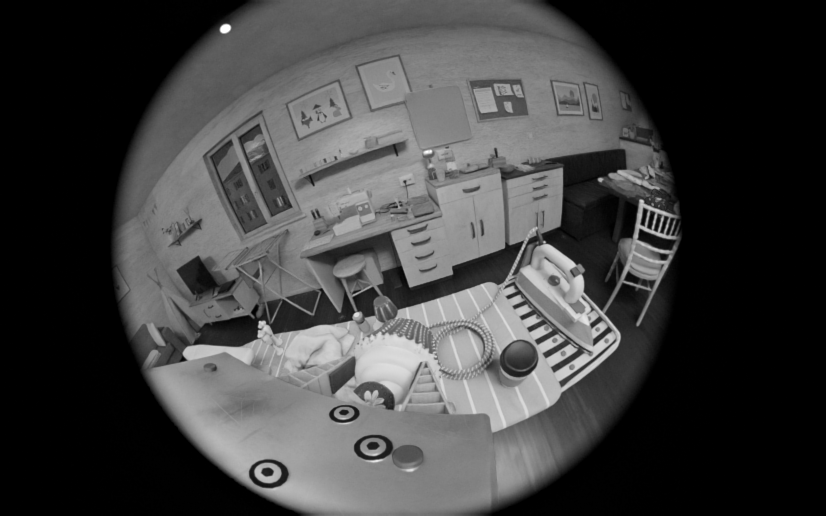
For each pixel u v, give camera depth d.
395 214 1.678
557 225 1.797
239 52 0.650
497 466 0.487
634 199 0.835
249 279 1.800
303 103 1.419
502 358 0.249
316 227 1.897
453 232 1.717
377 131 1.637
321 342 0.415
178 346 1.486
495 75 1.382
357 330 0.523
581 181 1.775
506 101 1.509
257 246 1.759
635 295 0.807
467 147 1.755
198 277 1.945
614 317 0.822
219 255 2.057
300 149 1.635
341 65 1.292
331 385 0.097
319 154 1.682
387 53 1.270
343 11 0.709
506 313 0.423
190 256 2.006
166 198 1.537
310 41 0.961
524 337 0.351
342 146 1.673
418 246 1.616
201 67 0.519
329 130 1.587
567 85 1.326
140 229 1.551
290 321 1.973
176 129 0.906
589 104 1.403
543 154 1.793
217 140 1.412
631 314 0.733
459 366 0.354
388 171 1.825
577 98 1.392
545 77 1.329
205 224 1.830
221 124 1.340
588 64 1.090
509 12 0.760
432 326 0.447
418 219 1.474
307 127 1.536
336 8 0.653
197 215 1.755
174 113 0.699
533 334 0.364
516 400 0.247
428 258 1.678
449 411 0.058
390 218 1.632
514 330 0.376
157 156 0.959
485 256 1.951
